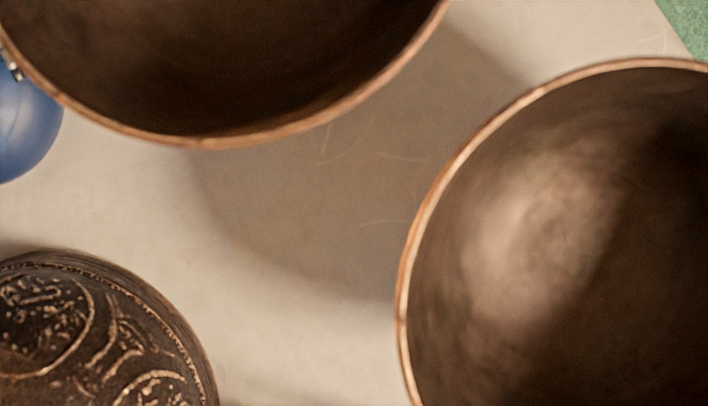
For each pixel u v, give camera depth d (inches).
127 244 9.18
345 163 8.99
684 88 6.10
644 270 8.12
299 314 9.29
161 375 8.15
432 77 8.82
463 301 7.91
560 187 8.03
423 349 6.69
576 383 7.98
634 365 7.93
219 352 9.38
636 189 7.92
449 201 7.22
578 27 8.70
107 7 7.20
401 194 9.04
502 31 8.73
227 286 9.24
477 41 8.75
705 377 7.32
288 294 9.25
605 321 8.22
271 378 9.42
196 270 9.22
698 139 7.00
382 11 6.97
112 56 6.87
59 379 7.23
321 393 9.45
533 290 8.26
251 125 5.99
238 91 7.16
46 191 9.08
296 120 5.73
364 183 9.03
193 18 7.71
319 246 9.15
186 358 8.82
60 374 7.26
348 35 7.24
